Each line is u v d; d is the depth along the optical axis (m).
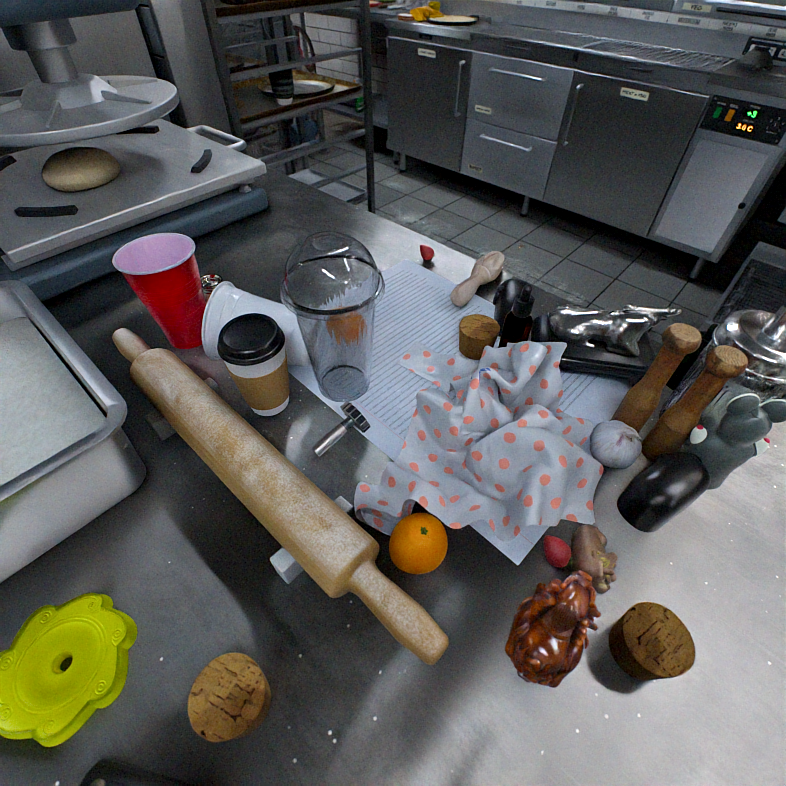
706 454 0.400
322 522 0.333
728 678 0.320
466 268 0.697
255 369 0.418
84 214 0.643
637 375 0.502
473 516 0.370
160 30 1.021
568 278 2.287
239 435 0.388
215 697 0.280
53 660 0.319
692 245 2.136
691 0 1.923
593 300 2.160
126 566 0.374
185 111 1.154
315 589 0.363
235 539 0.392
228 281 0.668
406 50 2.577
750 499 0.422
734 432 0.372
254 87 1.666
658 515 0.374
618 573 0.373
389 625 0.302
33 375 0.450
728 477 0.439
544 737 0.297
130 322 0.599
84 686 0.306
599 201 2.310
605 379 0.531
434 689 0.316
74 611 0.340
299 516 0.336
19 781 0.276
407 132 2.902
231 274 0.681
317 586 0.365
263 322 0.432
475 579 0.370
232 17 1.177
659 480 0.378
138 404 0.499
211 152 0.802
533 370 0.422
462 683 0.319
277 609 0.352
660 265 2.387
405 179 3.137
